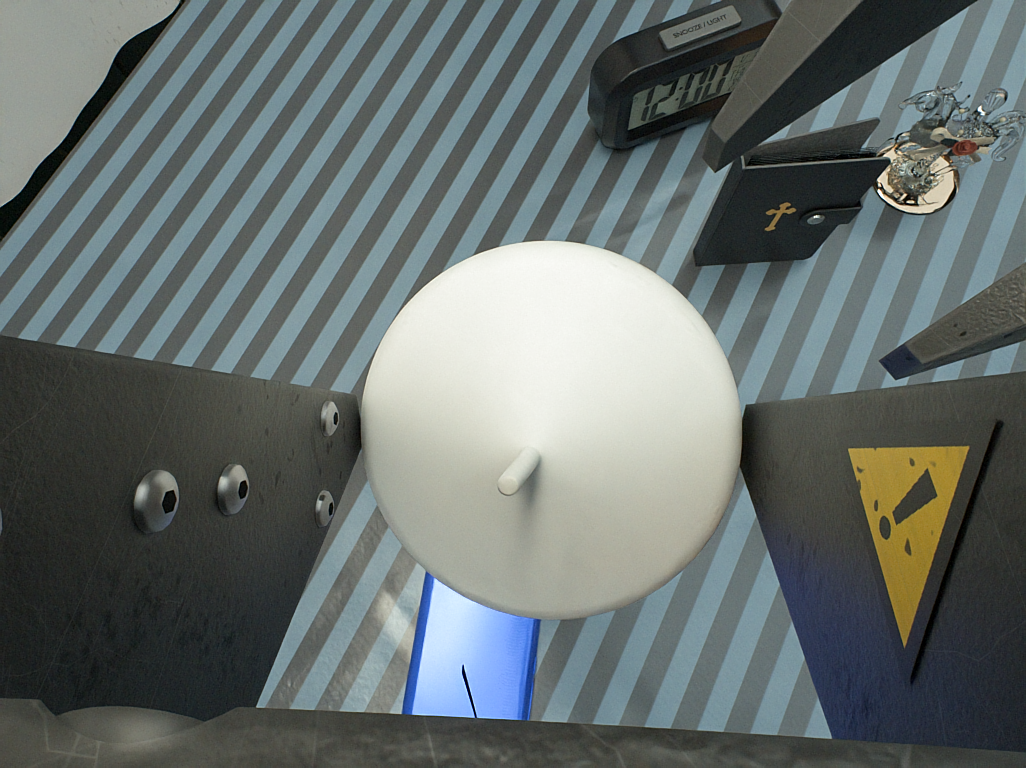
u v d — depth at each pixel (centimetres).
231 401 7.5
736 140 14.0
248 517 8.0
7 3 45.8
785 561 9.7
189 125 53.0
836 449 8.0
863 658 7.3
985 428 5.3
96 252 50.2
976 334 11.7
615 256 11.4
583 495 10.7
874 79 51.3
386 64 53.7
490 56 53.5
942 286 46.5
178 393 6.5
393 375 11.7
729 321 46.5
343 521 43.9
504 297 11.2
